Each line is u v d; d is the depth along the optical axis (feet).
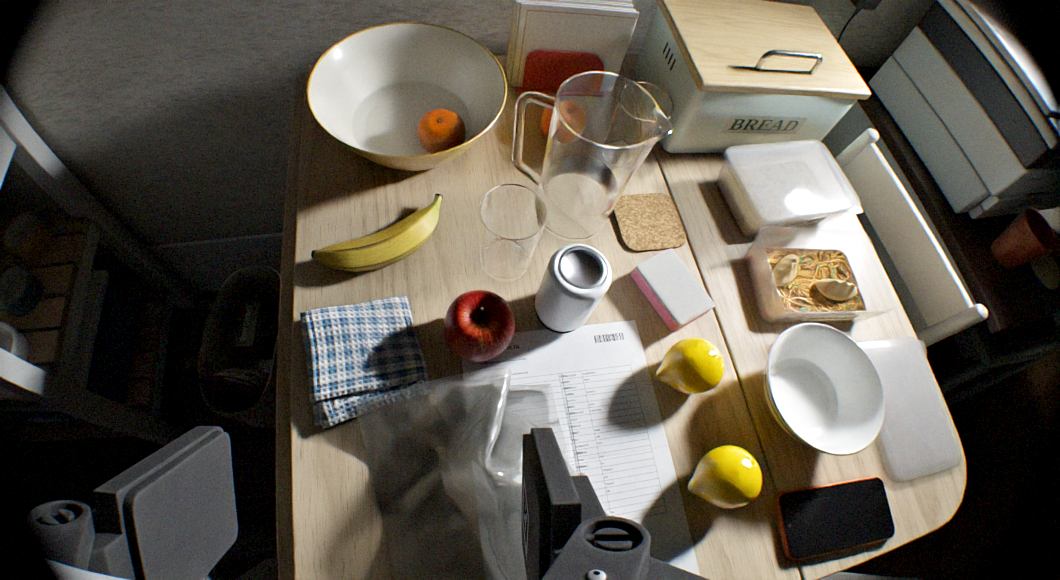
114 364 3.174
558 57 2.238
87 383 2.848
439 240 1.959
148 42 2.085
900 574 3.753
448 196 2.063
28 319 2.446
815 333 1.779
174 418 3.719
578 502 0.265
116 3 1.864
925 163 2.580
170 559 0.279
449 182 2.098
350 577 1.385
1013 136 2.034
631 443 1.671
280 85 2.499
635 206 2.134
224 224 3.473
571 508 0.264
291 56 2.355
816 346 1.813
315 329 1.628
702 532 1.559
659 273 1.899
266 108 2.616
